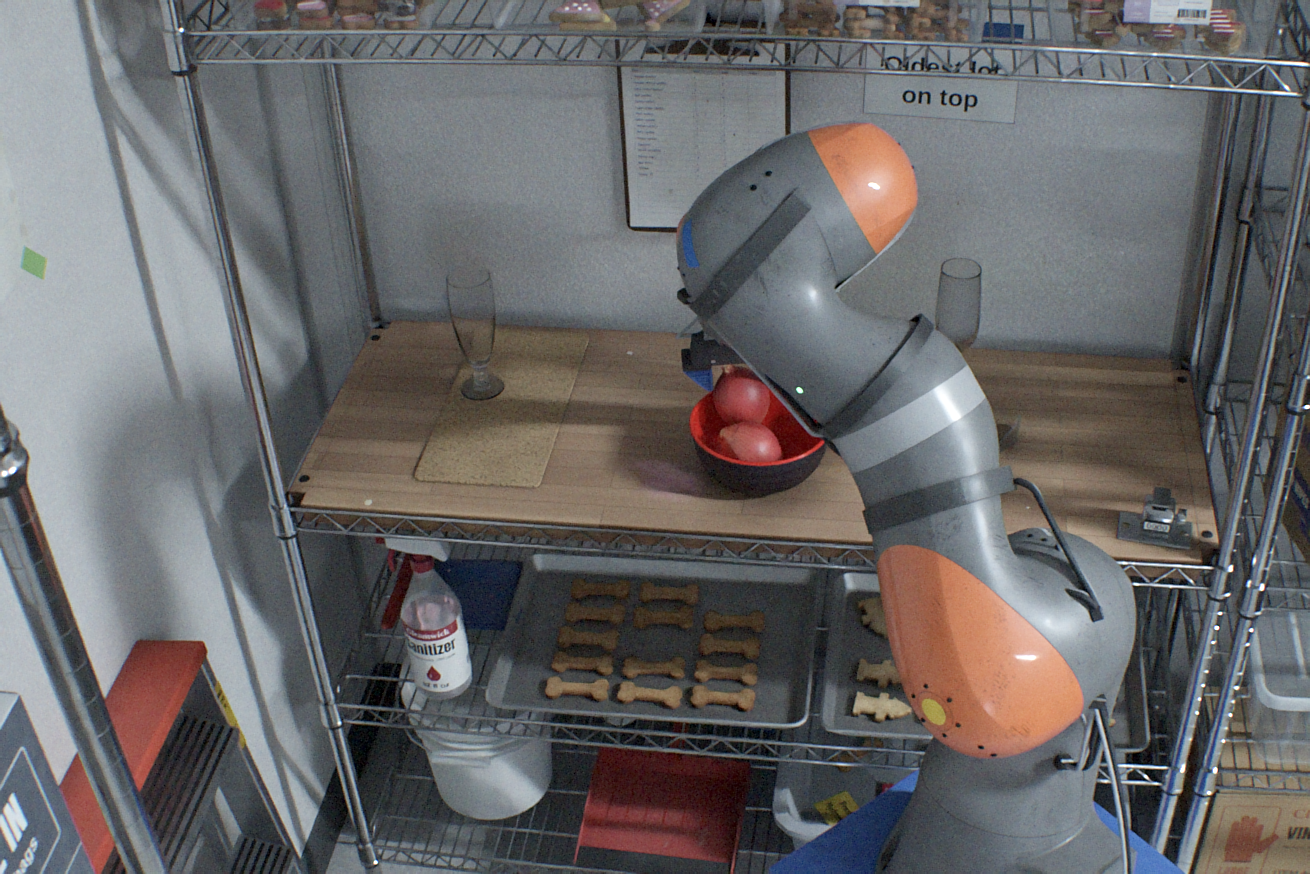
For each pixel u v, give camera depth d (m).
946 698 1.376
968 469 1.385
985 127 2.149
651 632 2.456
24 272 1.669
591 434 2.194
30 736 0.829
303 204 2.375
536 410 2.236
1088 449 2.129
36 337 1.706
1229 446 2.174
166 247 2.008
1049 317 2.313
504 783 2.536
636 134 2.204
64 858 0.868
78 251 1.784
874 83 2.133
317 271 2.445
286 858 2.149
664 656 2.415
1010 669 1.360
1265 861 2.376
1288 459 1.828
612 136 2.238
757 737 2.913
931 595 1.377
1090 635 1.385
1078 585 1.397
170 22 1.690
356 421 2.239
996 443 1.418
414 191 2.336
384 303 2.464
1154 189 2.165
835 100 2.157
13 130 1.624
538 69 2.191
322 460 2.173
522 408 2.241
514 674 2.397
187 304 2.082
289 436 2.471
